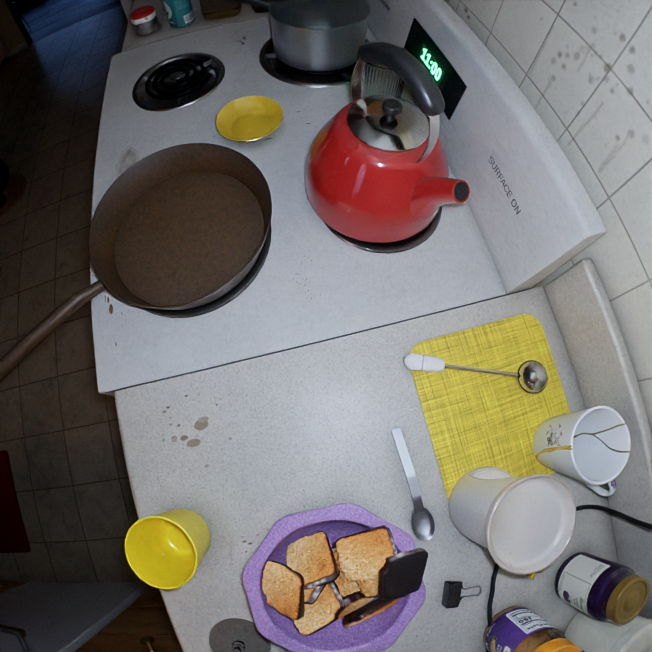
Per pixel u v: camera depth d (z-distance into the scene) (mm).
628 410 367
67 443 1229
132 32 647
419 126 387
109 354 442
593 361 420
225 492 405
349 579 311
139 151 536
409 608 310
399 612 312
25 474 1172
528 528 307
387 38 603
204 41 629
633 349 370
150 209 486
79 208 1522
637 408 354
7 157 1619
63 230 1487
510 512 311
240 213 488
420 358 445
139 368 440
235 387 440
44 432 1231
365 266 493
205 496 402
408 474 408
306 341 461
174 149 469
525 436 437
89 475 1202
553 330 481
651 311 332
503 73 394
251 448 421
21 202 1527
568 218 352
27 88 1809
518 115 378
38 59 1918
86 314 1380
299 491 410
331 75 634
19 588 848
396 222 444
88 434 1247
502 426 439
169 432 420
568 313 453
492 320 481
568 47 319
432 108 313
